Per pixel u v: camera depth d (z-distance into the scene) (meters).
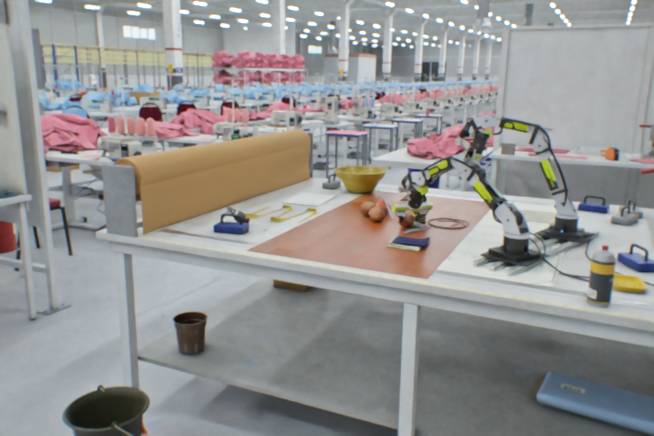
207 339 2.933
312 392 2.460
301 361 2.721
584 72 5.635
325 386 2.508
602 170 5.739
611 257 1.795
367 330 3.058
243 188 3.227
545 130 2.502
